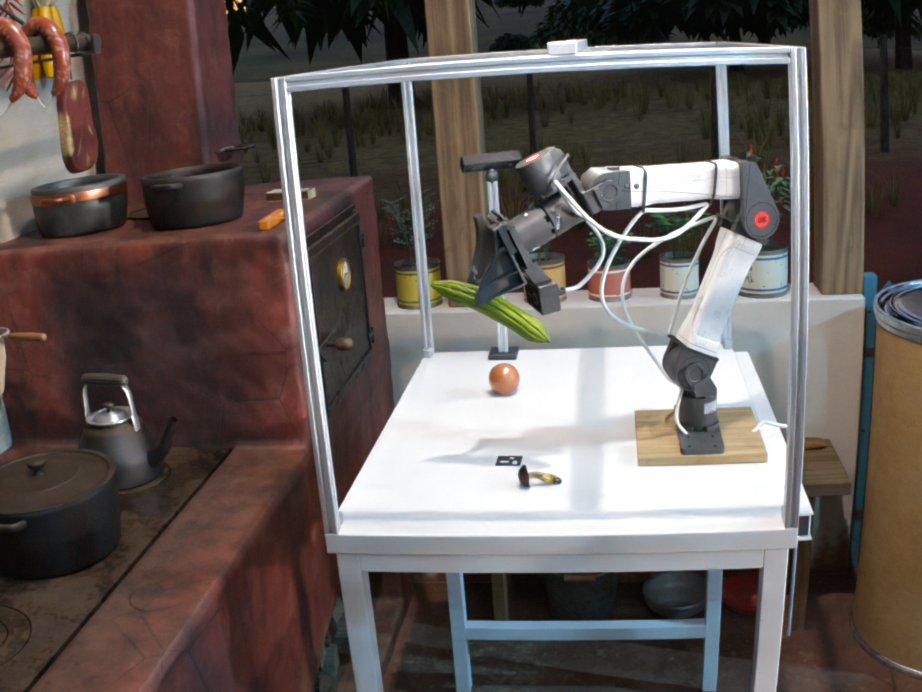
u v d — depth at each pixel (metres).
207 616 1.453
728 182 1.493
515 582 2.926
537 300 1.510
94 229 2.087
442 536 1.391
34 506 1.496
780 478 1.472
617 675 2.462
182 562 1.569
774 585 1.349
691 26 25.469
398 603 2.808
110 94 2.414
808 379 2.651
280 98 1.253
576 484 1.515
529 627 2.342
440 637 2.709
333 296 2.135
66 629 1.377
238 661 1.564
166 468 1.952
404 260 2.868
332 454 2.158
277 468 1.919
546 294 1.502
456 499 1.500
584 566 1.383
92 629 1.377
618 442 1.656
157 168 2.452
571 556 1.382
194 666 1.396
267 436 2.022
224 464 1.954
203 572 1.534
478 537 1.383
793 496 1.301
